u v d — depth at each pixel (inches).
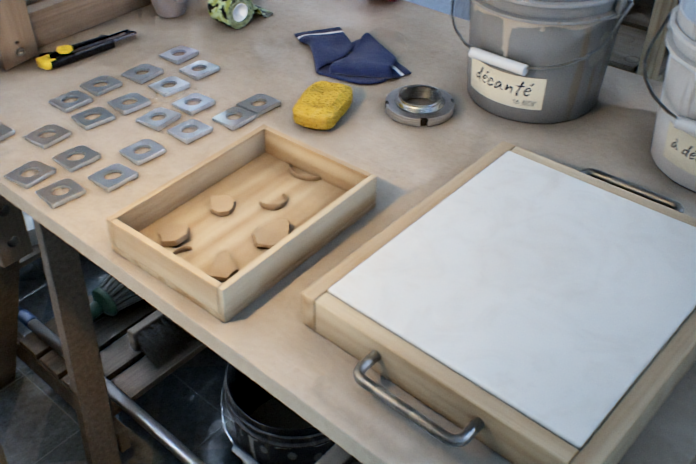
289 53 52.05
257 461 61.75
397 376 30.36
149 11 57.43
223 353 32.99
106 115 46.03
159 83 48.92
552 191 37.02
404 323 30.74
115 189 40.87
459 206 36.29
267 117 45.98
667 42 38.64
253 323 33.36
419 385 29.67
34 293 83.77
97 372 61.94
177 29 55.11
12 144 44.31
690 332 30.39
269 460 61.02
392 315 31.08
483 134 44.11
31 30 50.32
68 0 53.49
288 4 57.93
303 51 52.23
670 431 29.05
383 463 28.24
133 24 55.83
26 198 40.45
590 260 33.34
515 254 33.70
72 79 49.89
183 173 38.75
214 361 75.94
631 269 32.89
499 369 28.94
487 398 28.11
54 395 73.41
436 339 30.08
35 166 42.30
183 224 38.04
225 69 50.55
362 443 28.75
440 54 51.46
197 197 39.67
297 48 52.57
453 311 31.19
